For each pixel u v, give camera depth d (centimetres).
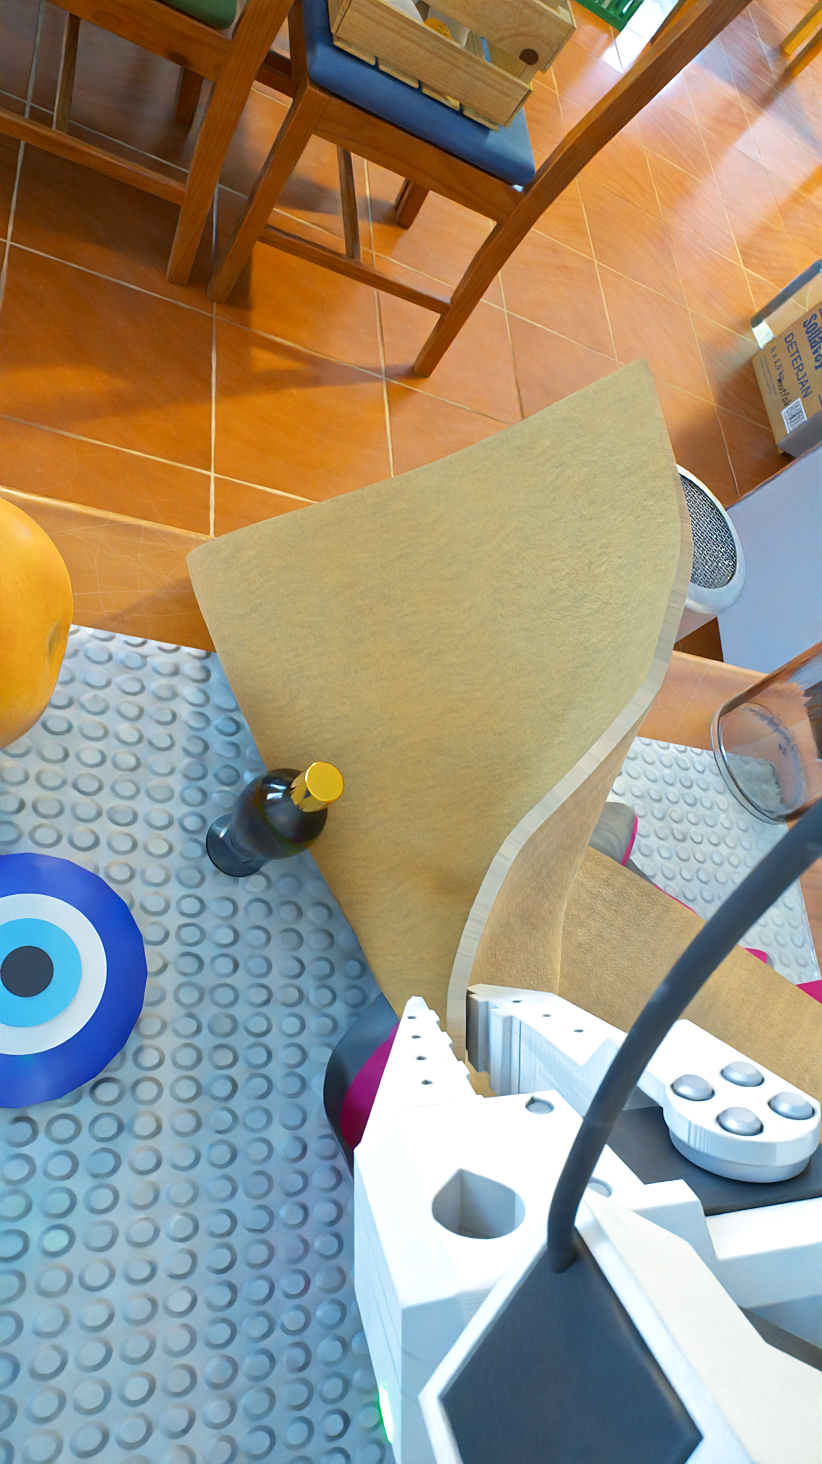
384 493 25.5
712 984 27.8
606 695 23.6
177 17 115.1
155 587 30.5
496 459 24.6
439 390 177.6
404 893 25.8
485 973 22.4
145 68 169.0
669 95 295.9
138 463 135.4
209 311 154.2
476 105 129.5
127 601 29.7
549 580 24.6
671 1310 8.5
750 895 6.6
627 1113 14.6
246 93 124.3
